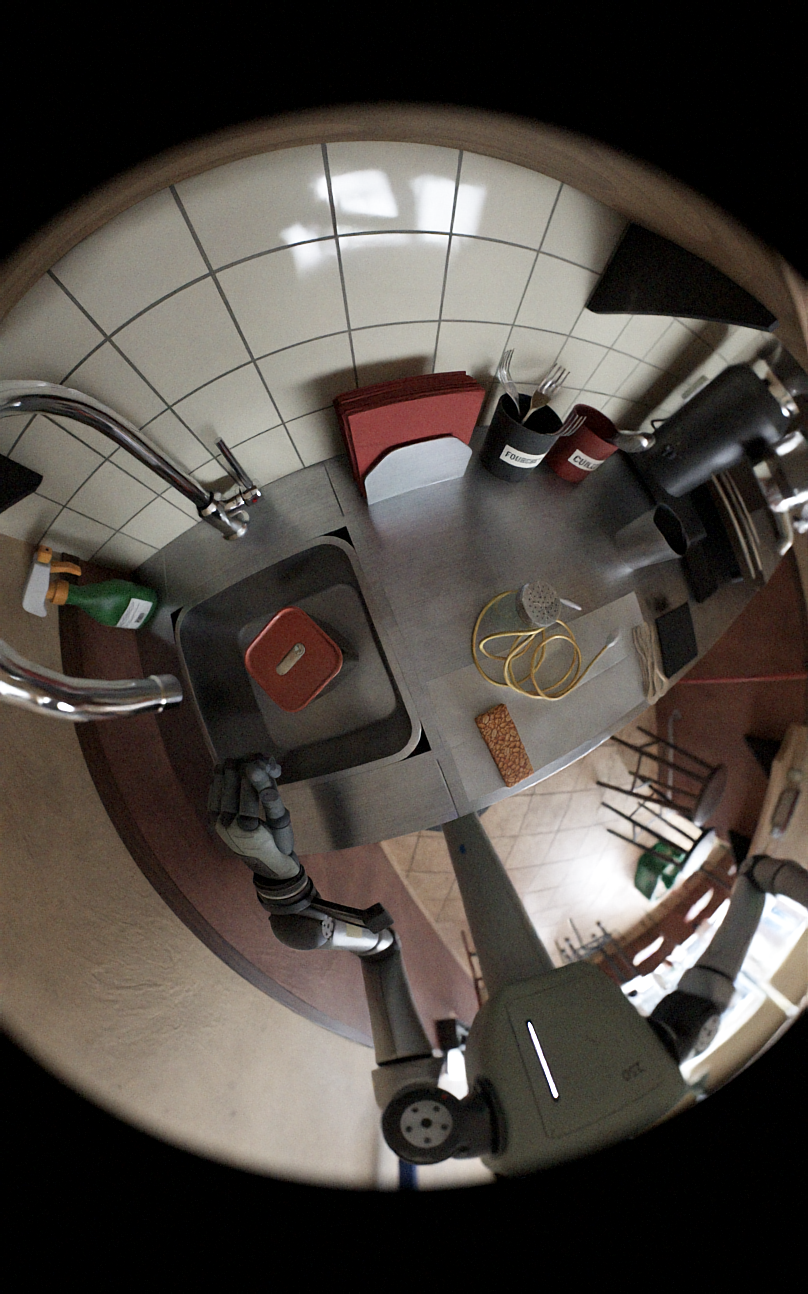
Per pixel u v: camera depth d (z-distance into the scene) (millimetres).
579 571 323
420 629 321
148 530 271
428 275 77
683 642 313
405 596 322
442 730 316
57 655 162
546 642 319
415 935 796
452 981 737
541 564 323
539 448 238
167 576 326
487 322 133
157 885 161
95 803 151
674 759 953
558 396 257
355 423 186
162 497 236
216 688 375
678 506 298
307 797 313
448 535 325
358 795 313
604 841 1162
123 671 279
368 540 325
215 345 96
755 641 414
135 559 305
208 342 89
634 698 315
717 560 324
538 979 152
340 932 187
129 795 207
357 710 480
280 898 161
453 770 314
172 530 307
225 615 405
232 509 272
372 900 695
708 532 327
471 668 318
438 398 178
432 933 1000
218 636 421
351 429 192
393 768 313
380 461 245
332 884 558
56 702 51
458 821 791
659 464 271
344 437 235
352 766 318
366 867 823
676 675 315
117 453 134
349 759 345
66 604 182
